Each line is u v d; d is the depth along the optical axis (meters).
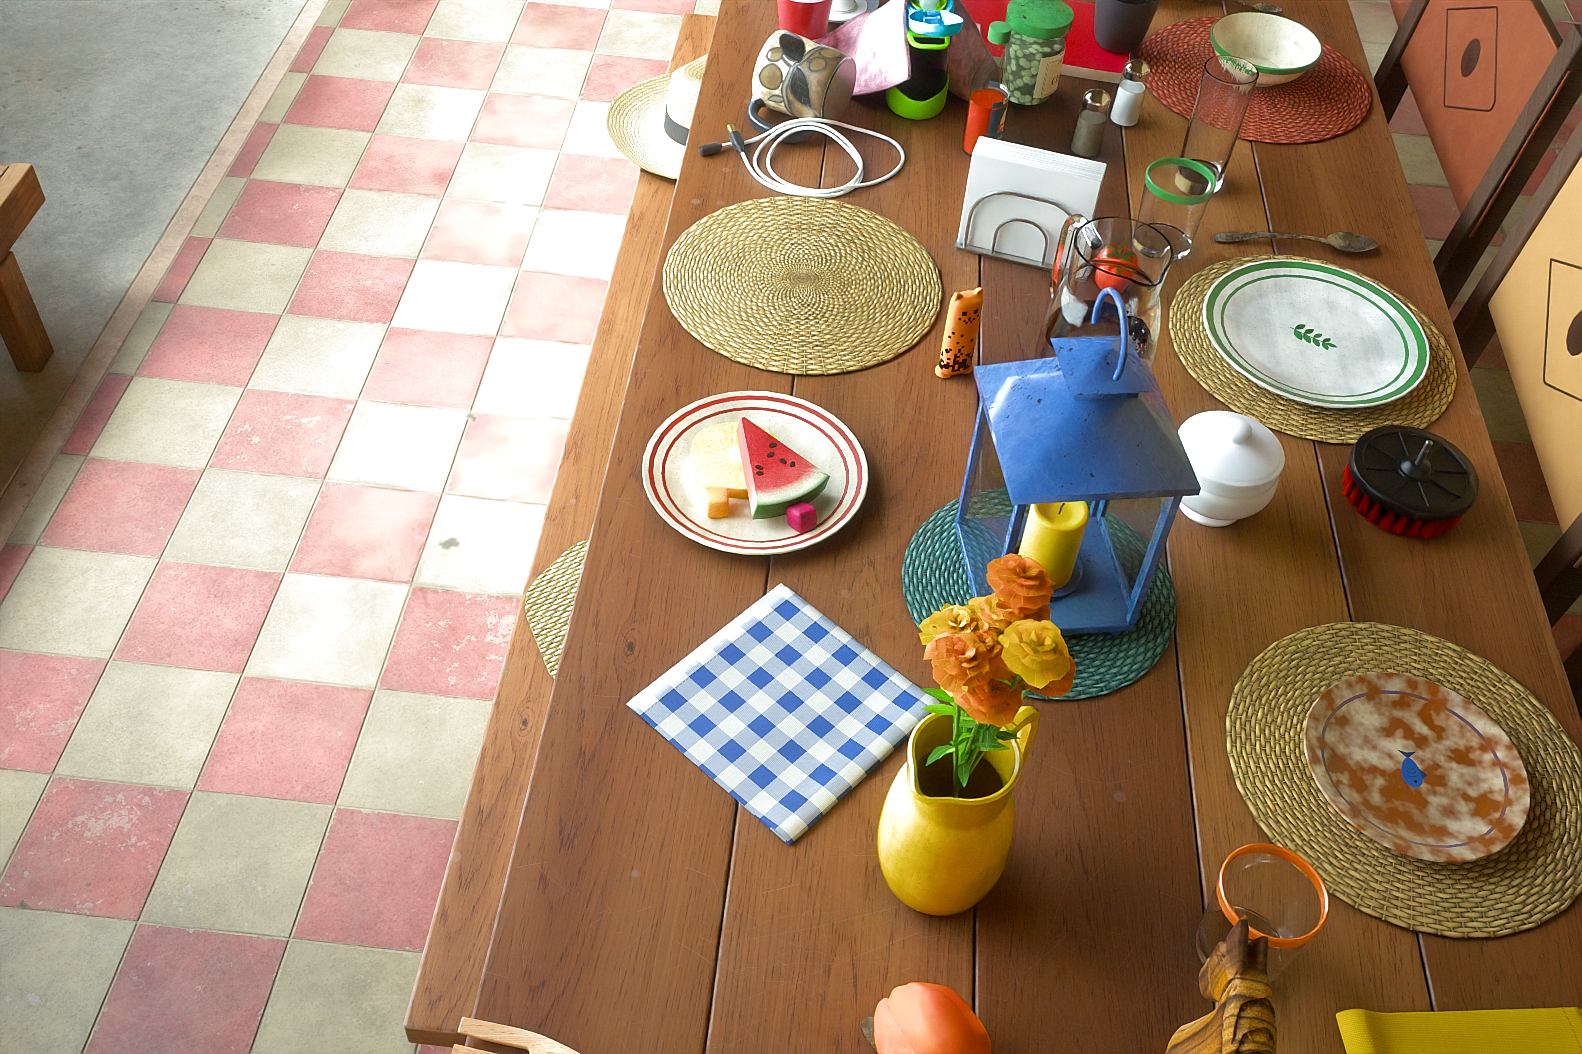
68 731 2.116
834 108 1.873
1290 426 1.566
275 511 2.416
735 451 1.471
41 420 2.524
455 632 2.272
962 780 1.042
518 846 1.188
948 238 1.758
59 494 2.415
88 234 2.864
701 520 1.422
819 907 1.167
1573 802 1.268
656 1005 1.106
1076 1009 1.122
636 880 1.174
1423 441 1.511
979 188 1.686
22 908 1.935
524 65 3.353
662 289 1.665
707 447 1.472
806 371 1.580
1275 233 1.782
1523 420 2.737
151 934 1.919
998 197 1.687
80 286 2.760
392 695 2.188
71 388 2.579
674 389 1.556
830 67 1.827
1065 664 0.920
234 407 2.571
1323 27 2.146
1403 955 1.168
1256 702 1.320
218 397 2.585
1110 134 1.927
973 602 0.989
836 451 1.491
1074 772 1.265
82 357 2.633
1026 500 1.185
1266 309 1.685
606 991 1.111
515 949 1.129
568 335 2.746
